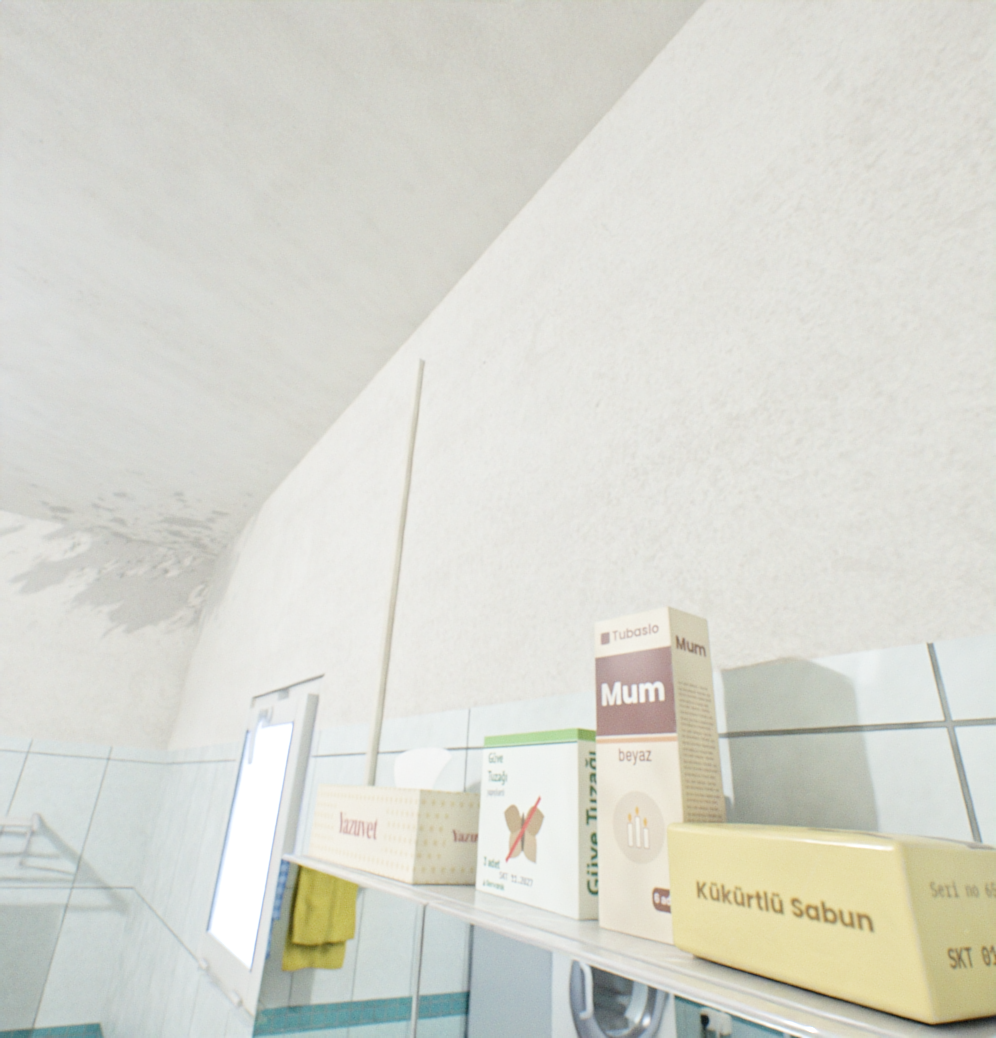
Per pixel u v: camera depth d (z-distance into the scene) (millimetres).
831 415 468
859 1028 236
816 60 582
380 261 1163
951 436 395
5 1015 1967
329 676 1186
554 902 438
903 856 252
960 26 470
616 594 605
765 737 441
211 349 1429
